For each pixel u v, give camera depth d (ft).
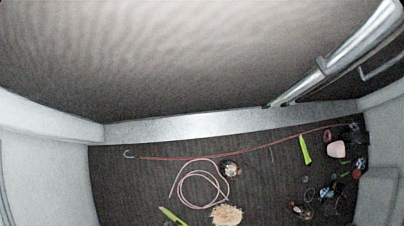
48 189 0.849
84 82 0.633
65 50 0.354
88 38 0.357
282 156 1.737
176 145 1.806
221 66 0.726
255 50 0.590
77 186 1.396
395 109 0.782
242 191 1.657
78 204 1.283
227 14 0.382
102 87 0.746
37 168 0.773
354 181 1.519
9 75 0.220
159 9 0.335
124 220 1.564
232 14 0.382
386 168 0.929
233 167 1.294
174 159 1.746
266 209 1.580
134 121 1.886
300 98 1.526
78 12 0.233
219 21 0.415
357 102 1.791
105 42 0.411
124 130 1.860
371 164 1.459
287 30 0.434
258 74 0.837
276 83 0.989
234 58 0.656
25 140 0.666
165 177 1.719
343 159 1.653
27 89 0.428
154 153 1.788
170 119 1.881
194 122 1.866
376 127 1.403
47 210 0.698
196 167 1.742
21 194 0.411
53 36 0.256
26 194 0.484
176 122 1.871
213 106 1.477
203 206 1.626
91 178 1.701
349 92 1.251
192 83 0.901
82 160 1.657
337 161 1.657
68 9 0.200
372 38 0.180
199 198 1.652
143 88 0.874
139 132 1.851
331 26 0.337
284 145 1.769
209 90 1.045
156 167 1.748
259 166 1.722
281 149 1.759
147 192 1.673
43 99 0.631
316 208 1.505
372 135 1.530
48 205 0.749
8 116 0.331
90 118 1.343
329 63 0.754
